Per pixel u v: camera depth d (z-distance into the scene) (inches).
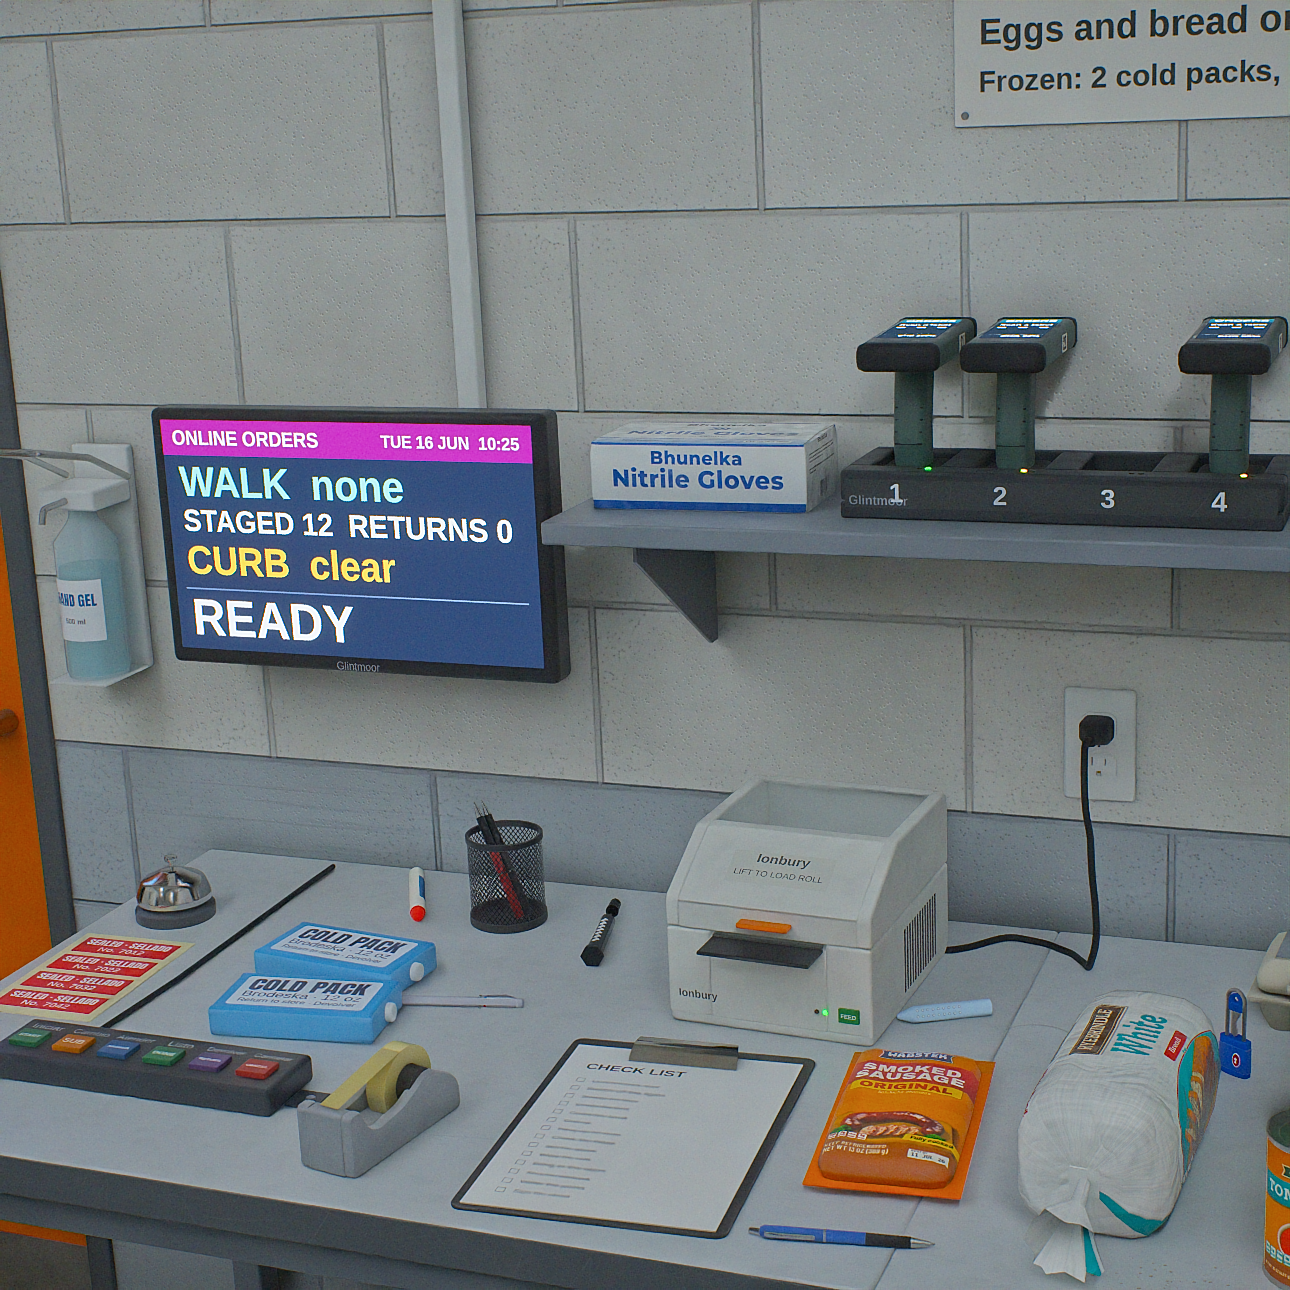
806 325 86.49
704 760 92.75
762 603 90.06
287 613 92.97
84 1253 115.04
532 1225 67.96
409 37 89.48
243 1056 78.26
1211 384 76.45
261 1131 74.86
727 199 86.38
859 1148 69.19
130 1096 77.78
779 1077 76.70
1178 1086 66.81
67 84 95.71
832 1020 79.29
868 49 82.98
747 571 89.95
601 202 88.28
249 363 95.89
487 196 89.97
